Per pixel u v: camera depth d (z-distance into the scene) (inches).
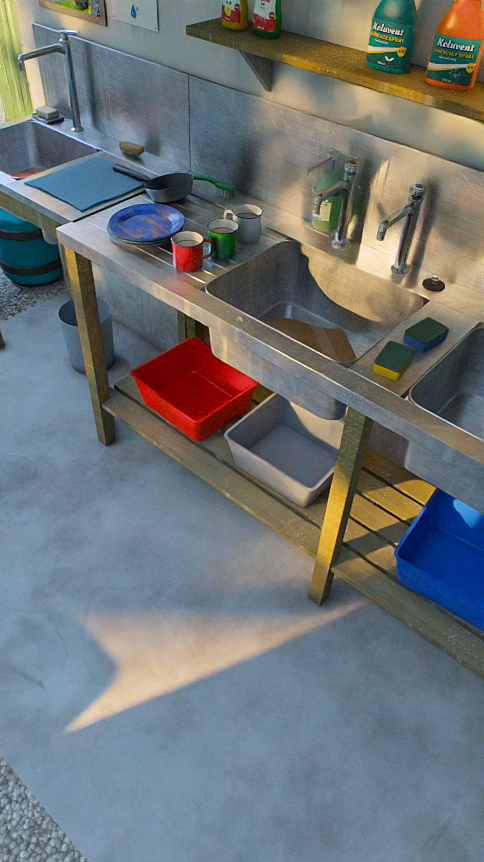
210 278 68.13
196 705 71.23
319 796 65.20
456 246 66.35
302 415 87.23
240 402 88.64
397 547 69.88
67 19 87.55
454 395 67.90
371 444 91.73
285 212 78.81
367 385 56.34
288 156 74.45
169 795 64.81
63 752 67.33
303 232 75.40
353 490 65.55
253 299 74.83
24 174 94.52
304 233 75.24
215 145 80.99
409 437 53.97
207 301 64.67
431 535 77.74
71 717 69.87
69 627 77.27
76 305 81.29
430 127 62.23
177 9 74.66
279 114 72.26
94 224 75.41
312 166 65.88
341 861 61.31
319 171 72.69
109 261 70.27
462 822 63.98
